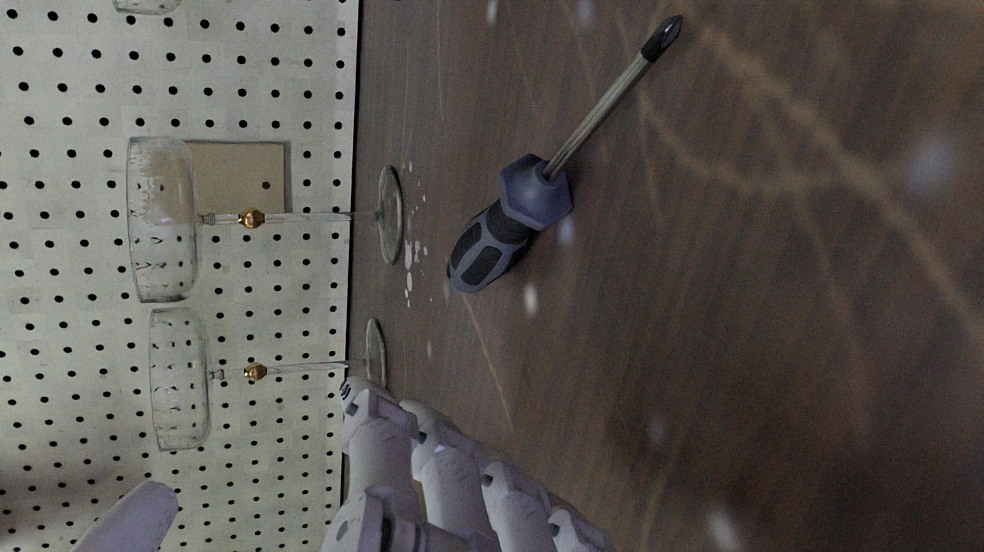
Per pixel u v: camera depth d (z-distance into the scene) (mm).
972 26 117
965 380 121
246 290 669
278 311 713
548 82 268
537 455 295
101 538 132
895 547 136
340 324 715
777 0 157
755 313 169
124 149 575
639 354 218
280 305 684
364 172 610
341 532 135
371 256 599
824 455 151
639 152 212
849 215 142
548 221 248
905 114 129
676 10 192
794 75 154
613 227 229
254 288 668
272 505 796
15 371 633
